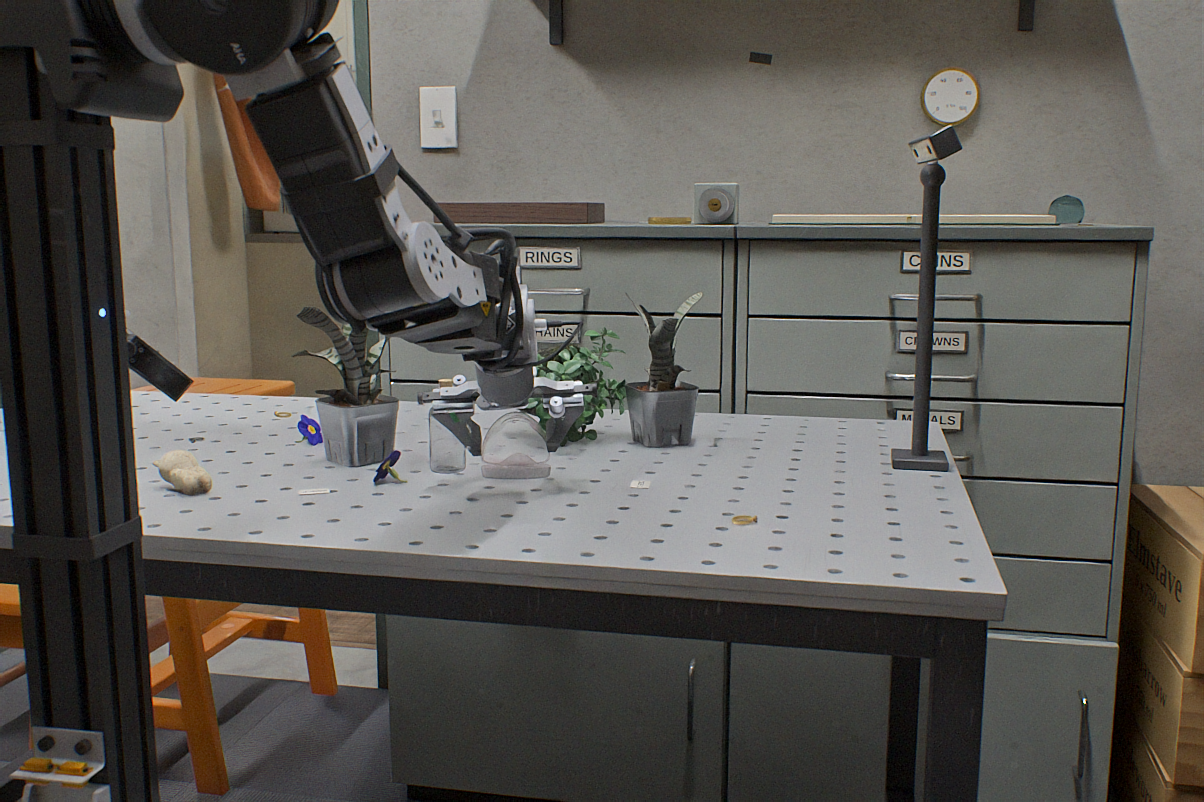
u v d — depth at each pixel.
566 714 1.826
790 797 1.770
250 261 5.203
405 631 1.861
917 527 1.015
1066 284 1.578
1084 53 1.938
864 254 1.628
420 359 1.795
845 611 0.880
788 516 1.051
